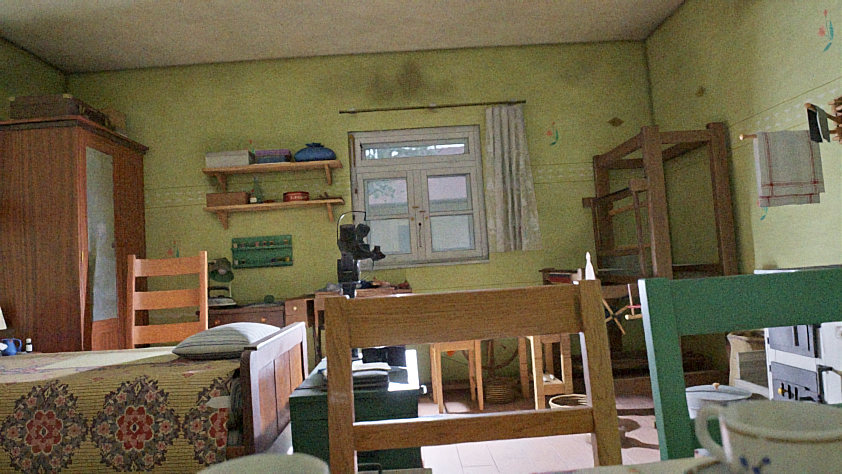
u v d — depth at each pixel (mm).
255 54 4056
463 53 4201
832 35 2364
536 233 4025
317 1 3324
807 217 2614
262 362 1882
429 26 3784
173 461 1707
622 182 4169
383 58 4185
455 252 4139
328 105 4154
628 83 4216
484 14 3650
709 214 3501
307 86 4159
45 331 3117
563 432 755
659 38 4002
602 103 4202
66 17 3252
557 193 4152
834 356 1601
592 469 364
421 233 4142
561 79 4206
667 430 656
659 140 3198
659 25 3973
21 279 3132
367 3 3394
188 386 1773
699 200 3612
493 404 3476
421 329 783
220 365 2013
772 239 2890
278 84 4155
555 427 756
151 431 1728
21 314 3120
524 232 3998
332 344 770
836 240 2434
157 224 4072
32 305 3125
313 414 1798
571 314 789
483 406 3445
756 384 2377
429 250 4136
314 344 3697
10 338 3110
